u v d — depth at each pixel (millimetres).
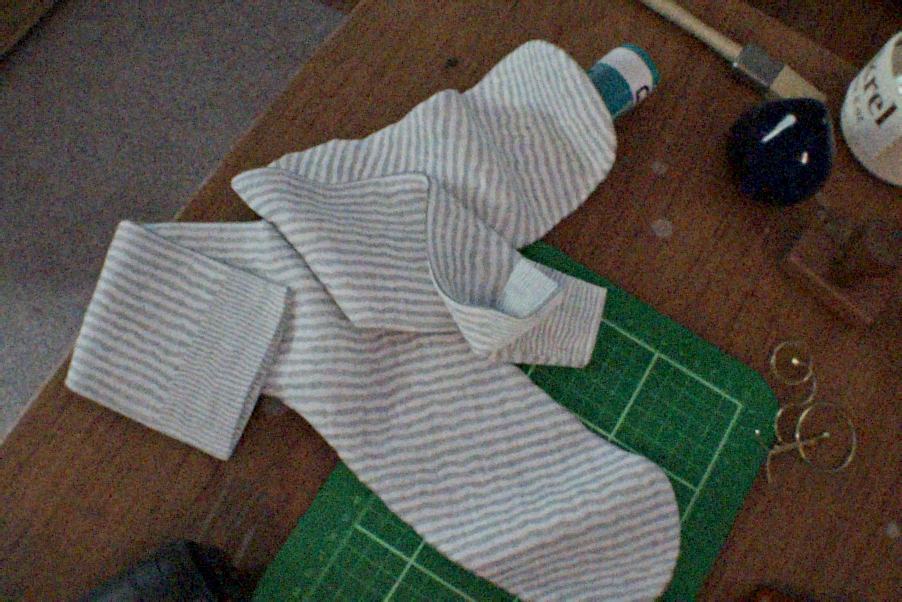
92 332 345
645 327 377
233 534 337
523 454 348
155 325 355
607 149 381
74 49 1332
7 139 1264
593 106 369
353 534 336
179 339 354
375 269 356
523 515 329
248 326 356
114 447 346
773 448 366
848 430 371
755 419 365
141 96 1307
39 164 1252
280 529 339
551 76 378
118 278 355
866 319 373
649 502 331
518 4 443
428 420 350
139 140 1278
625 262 393
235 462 348
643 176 410
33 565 325
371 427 347
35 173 1246
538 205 394
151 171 1260
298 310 354
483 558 321
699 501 351
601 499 327
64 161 1257
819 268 379
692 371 371
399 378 356
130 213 1233
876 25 1483
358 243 361
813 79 441
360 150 397
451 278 355
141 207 1238
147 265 360
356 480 344
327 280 350
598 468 341
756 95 434
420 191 380
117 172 1256
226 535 337
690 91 431
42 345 1151
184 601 255
